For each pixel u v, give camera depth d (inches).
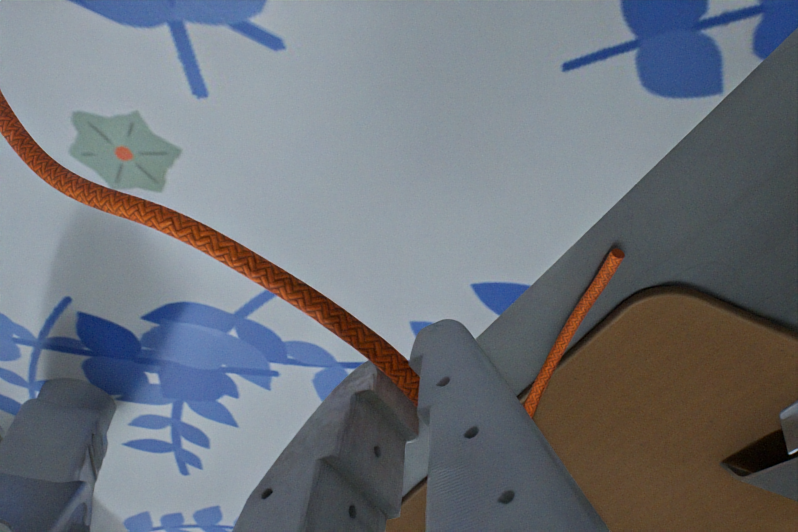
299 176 6.91
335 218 7.23
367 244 7.44
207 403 9.76
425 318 8.15
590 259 7.40
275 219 7.32
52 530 7.87
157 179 7.10
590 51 5.75
